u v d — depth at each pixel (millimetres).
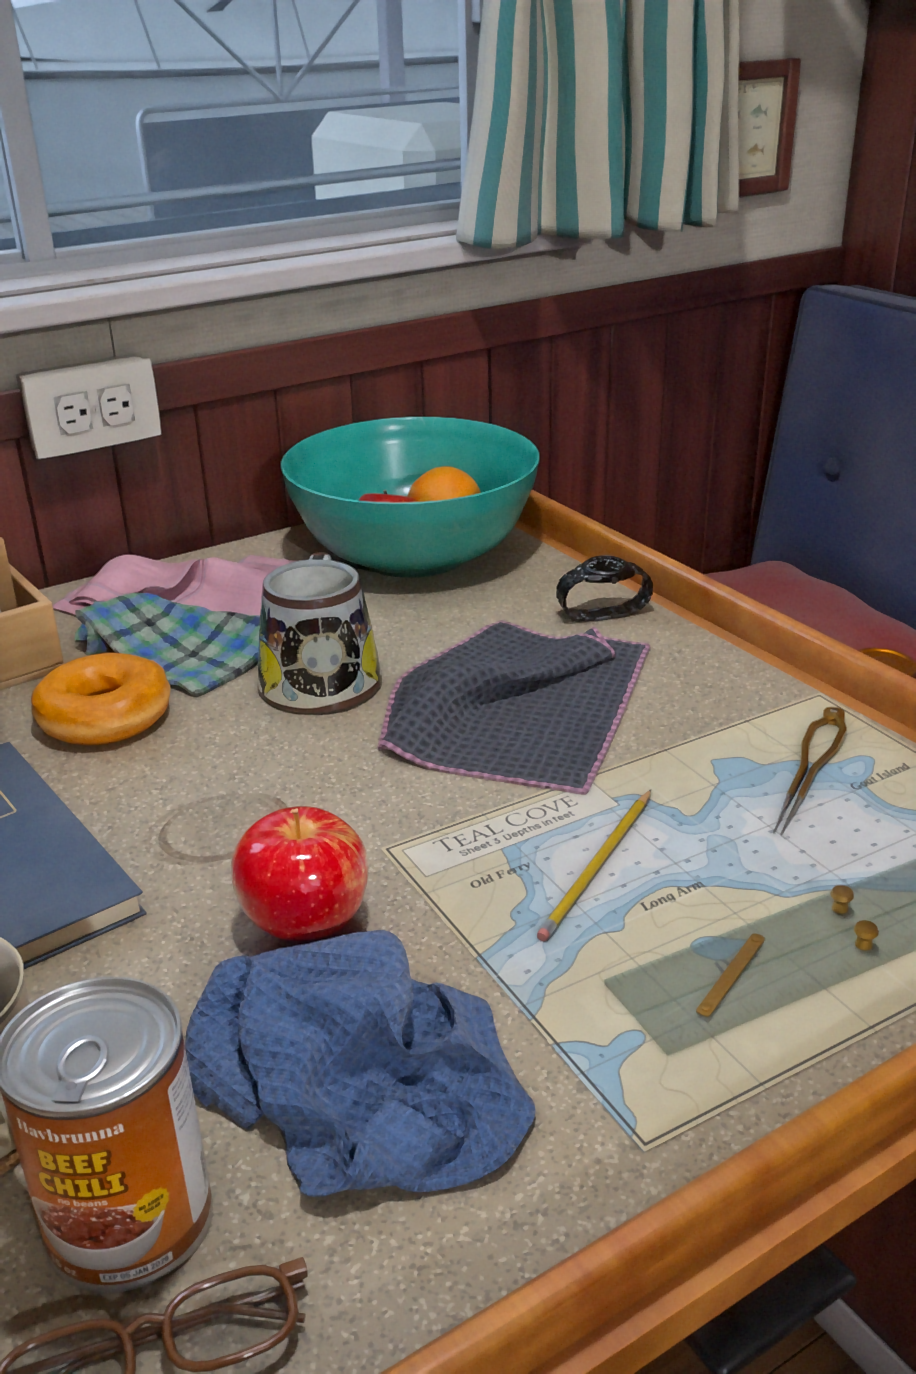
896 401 1447
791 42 1414
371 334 1268
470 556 1134
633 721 939
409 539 1090
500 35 1121
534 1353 501
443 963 713
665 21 1180
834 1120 571
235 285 1134
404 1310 528
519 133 1161
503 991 692
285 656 943
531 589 1144
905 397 1436
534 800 851
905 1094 595
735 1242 553
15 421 1110
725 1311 592
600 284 1405
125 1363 496
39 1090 497
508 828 824
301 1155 595
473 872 784
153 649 1035
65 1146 493
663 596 1123
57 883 756
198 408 1205
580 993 689
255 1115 612
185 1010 685
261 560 1210
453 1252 551
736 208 1351
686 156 1233
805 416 1571
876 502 1496
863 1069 638
